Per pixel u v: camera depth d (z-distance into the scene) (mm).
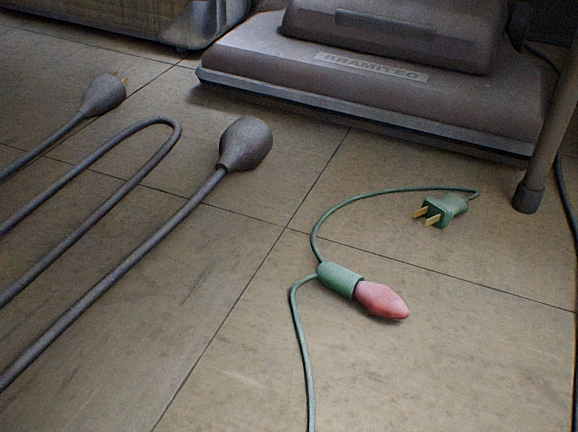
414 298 406
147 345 357
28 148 524
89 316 373
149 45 731
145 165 500
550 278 432
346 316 388
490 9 585
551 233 476
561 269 441
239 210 472
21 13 788
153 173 506
